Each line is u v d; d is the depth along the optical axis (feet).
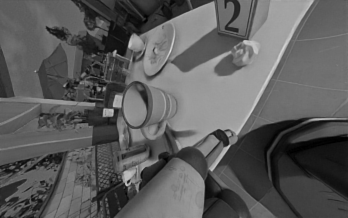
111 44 12.293
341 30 1.236
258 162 1.857
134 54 1.715
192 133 0.585
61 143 3.575
